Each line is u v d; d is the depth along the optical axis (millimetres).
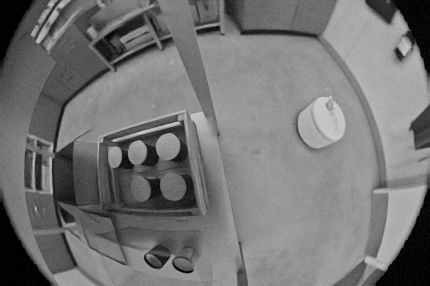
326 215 508
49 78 616
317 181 599
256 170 681
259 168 682
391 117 308
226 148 740
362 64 517
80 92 1228
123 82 1050
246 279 242
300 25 828
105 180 363
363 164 538
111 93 1035
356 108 685
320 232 475
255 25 891
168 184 334
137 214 296
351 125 655
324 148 652
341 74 808
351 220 421
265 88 832
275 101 794
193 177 307
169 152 363
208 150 455
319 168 621
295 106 767
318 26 777
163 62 1042
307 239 481
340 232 419
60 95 974
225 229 362
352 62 638
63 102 1121
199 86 313
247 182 667
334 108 500
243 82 865
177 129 474
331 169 601
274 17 789
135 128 389
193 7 801
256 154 709
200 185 335
